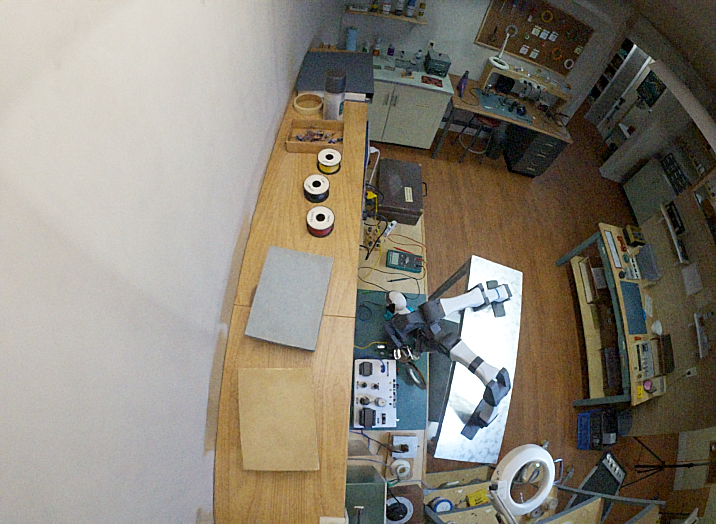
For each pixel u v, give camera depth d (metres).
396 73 2.337
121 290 0.213
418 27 2.222
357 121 0.827
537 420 1.981
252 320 0.487
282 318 0.496
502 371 0.845
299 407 0.434
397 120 2.681
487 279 1.443
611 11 1.463
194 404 0.368
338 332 0.559
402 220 1.531
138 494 0.183
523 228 2.833
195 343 0.384
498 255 2.641
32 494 0.055
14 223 0.089
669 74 0.594
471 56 2.426
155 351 0.272
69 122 0.121
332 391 0.508
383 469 1.037
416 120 2.660
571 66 2.163
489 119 2.597
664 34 1.169
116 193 0.194
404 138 2.888
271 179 0.697
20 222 0.094
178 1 0.191
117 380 0.197
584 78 2.294
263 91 0.568
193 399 0.366
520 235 2.786
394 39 2.367
